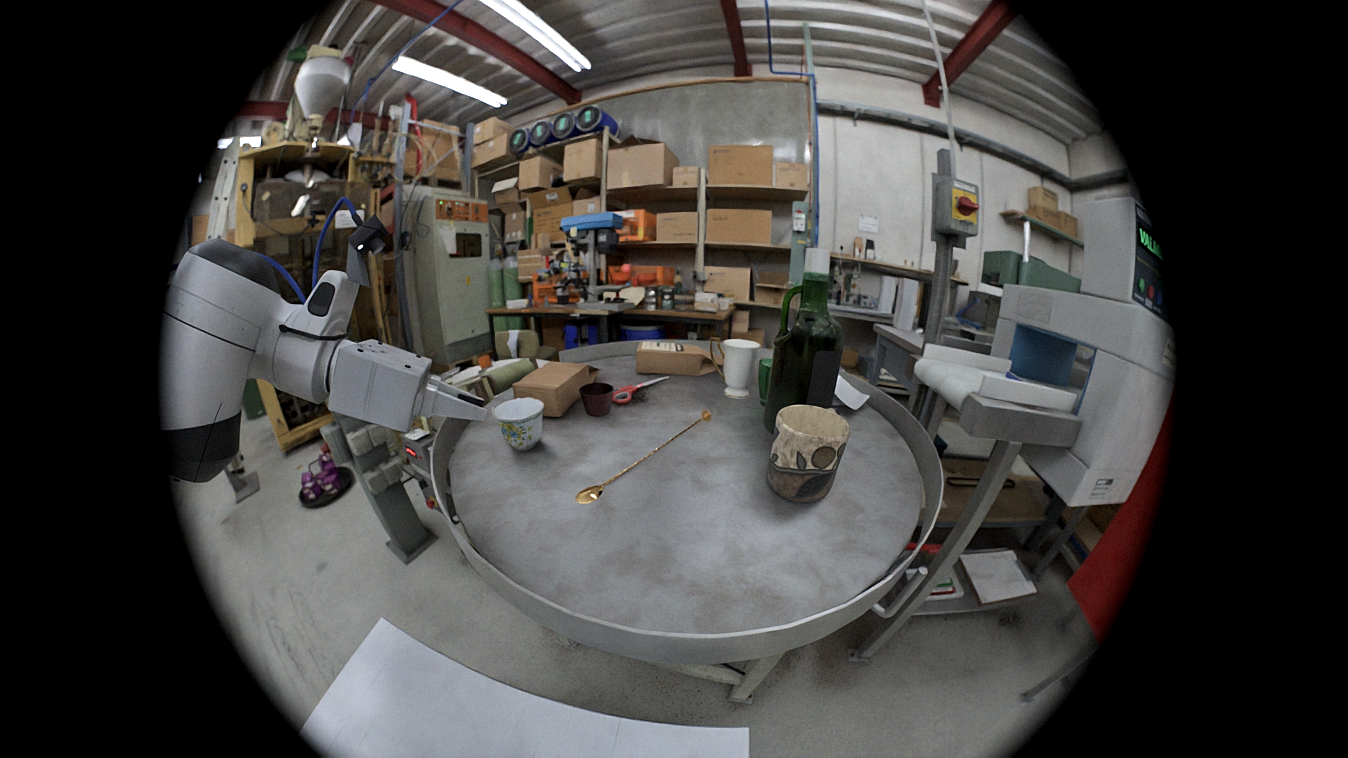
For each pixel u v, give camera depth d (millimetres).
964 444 1717
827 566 262
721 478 415
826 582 243
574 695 555
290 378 144
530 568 258
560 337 3098
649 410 618
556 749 124
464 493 348
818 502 358
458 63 1703
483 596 812
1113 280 157
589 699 550
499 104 2506
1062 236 508
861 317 2203
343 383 172
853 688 520
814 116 1798
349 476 1212
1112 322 173
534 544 288
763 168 2233
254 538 540
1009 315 497
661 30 1787
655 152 2349
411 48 1198
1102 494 196
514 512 330
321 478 1026
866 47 1487
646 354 801
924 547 673
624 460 452
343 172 1278
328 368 179
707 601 236
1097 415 210
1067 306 291
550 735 134
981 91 1272
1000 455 346
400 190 2233
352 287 198
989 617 550
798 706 509
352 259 181
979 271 2156
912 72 1564
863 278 2698
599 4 1374
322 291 158
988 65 887
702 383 771
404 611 654
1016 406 320
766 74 2211
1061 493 271
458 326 2941
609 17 1562
